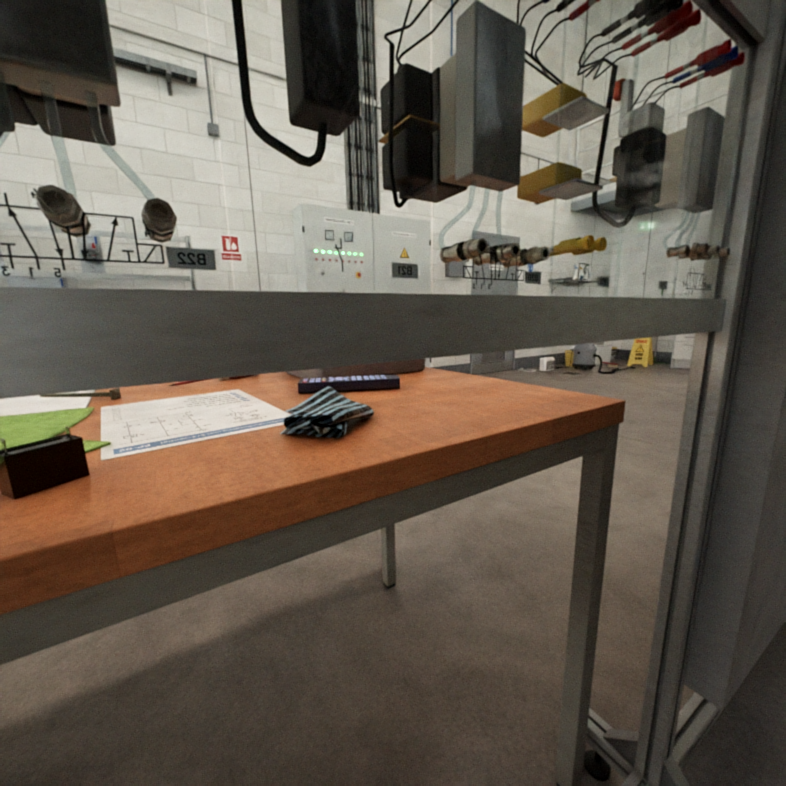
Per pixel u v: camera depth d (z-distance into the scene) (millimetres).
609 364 6369
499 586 1270
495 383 722
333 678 958
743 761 760
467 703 888
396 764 770
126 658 1027
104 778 756
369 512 348
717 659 572
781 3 407
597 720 752
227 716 871
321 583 1304
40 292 138
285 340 188
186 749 805
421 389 679
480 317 256
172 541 258
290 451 375
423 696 907
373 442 396
